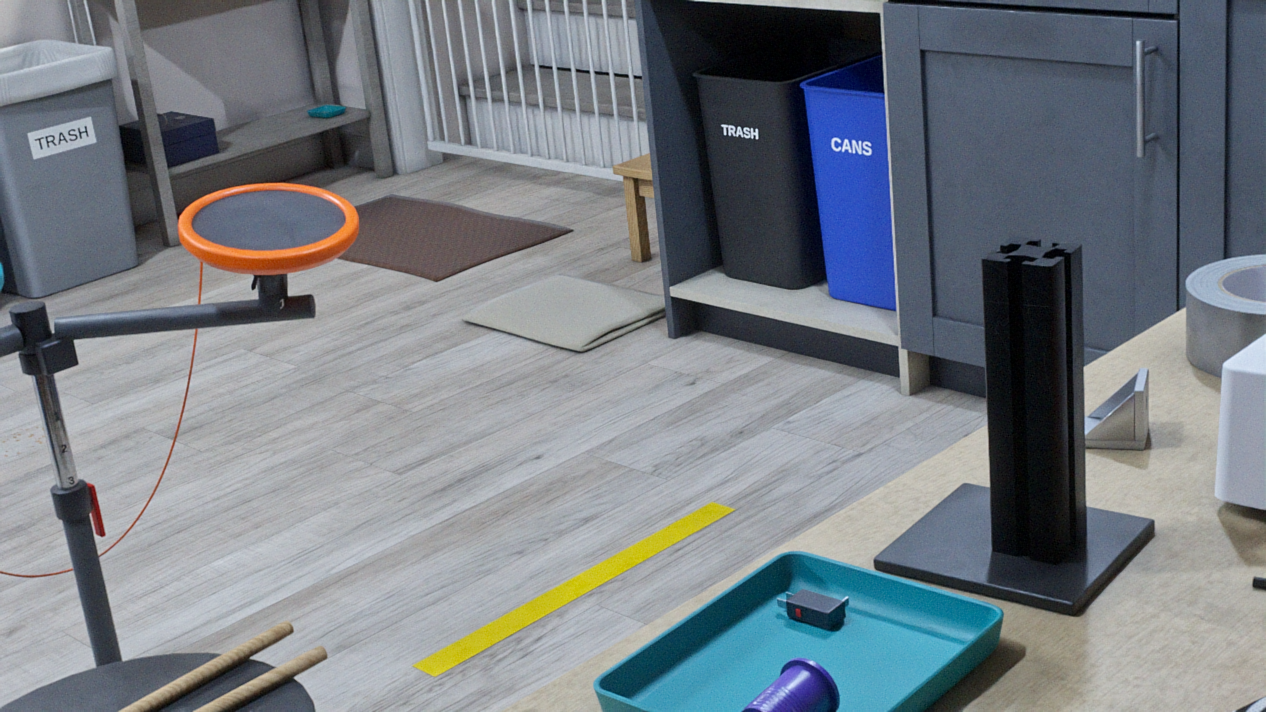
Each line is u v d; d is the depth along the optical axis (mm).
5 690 2516
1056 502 975
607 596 2592
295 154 5071
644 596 2581
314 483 3074
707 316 3550
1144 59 2568
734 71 3484
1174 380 1227
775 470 2933
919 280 3037
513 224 4402
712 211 3558
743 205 3425
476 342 3650
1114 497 1074
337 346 3713
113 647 2174
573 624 2526
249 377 3595
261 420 3371
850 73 3319
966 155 2897
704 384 3312
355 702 2390
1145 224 2695
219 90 4881
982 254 2937
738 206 3435
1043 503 979
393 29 4866
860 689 900
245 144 4677
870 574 973
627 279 3927
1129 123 2670
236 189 2035
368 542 2838
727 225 3474
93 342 3899
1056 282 936
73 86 4153
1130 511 1055
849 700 891
